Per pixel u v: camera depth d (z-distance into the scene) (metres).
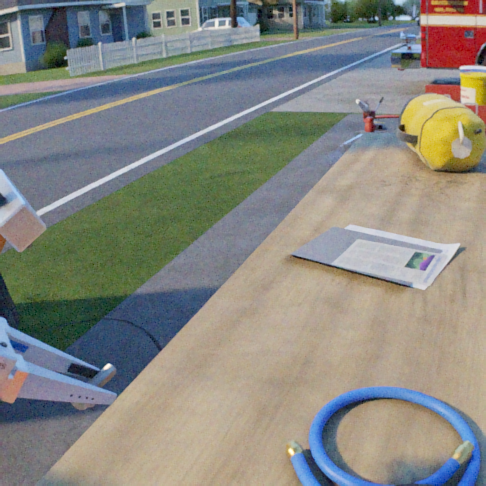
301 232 1.261
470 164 1.594
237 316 0.930
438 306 0.908
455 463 0.549
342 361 0.787
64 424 1.970
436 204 1.375
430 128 1.585
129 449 0.641
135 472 0.603
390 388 0.694
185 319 2.672
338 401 0.681
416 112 1.753
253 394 0.731
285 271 1.078
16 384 0.360
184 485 0.582
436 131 1.569
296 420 0.676
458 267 1.037
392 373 0.749
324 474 0.585
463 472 0.561
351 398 0.689
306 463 0.585
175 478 0.593
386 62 15.136
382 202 1.415
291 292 0.996
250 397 0.726
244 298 0.987
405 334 0.838
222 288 1.029
